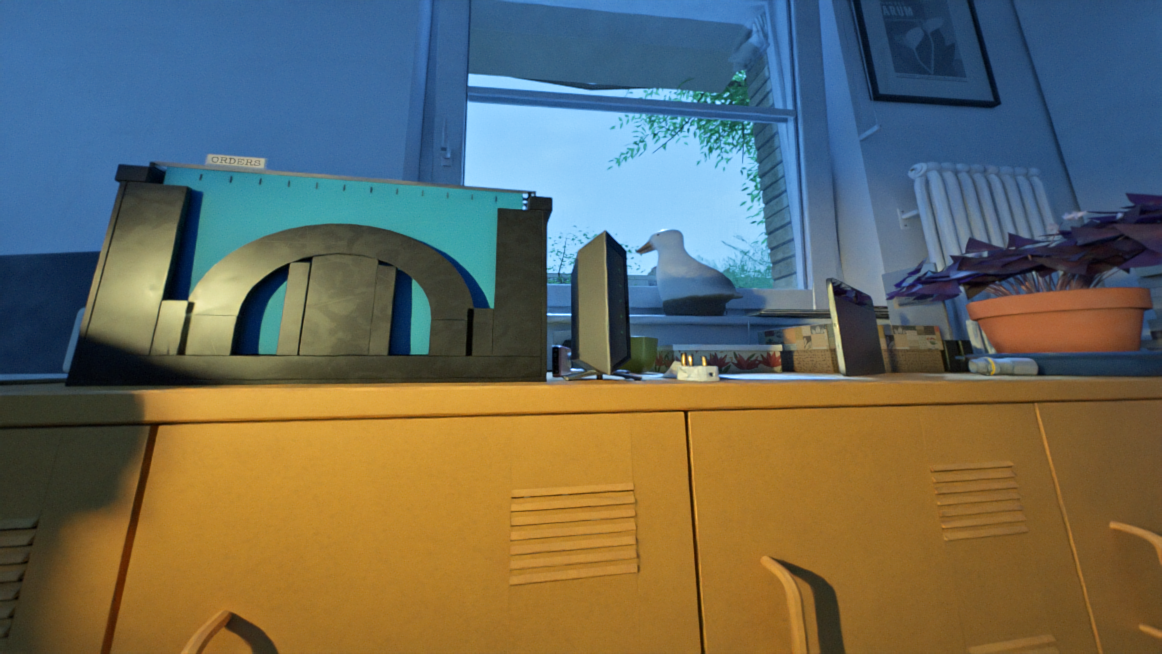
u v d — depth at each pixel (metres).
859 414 0.351
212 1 1.009
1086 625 0.346
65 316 0.650
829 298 0.519
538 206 0.403
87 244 0.847
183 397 0.260
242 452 0.260
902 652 0.311
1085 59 1.149
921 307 0.820
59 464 0.242
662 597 0.288
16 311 0.665
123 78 0.938
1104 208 1.105
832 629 0.305
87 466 0.244
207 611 0.239
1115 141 1.087
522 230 0.394
